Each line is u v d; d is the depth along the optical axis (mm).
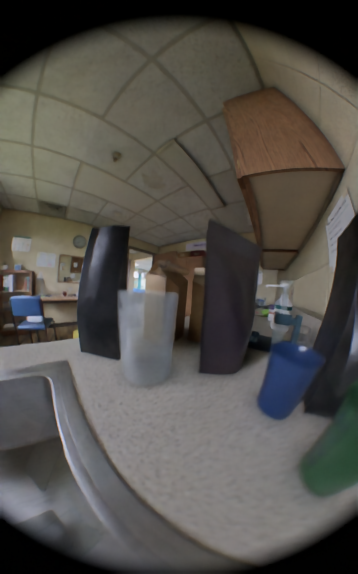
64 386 117
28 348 157
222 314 199
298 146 110
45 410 103
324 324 124
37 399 98
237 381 184
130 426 94
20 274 1311
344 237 84
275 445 58
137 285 10578
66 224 1869
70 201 1333
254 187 282
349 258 73
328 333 103
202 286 343
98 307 211
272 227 488
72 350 214
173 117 396
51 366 142
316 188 169
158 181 1206
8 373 76
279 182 223
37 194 884
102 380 158
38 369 121
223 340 203
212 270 195
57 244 1826
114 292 217
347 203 98
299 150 114
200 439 85
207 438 86
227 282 197
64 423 66
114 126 411
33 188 739
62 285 2055
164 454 67
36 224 1368
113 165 870
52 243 1737
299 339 333
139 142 627
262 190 283
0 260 930
